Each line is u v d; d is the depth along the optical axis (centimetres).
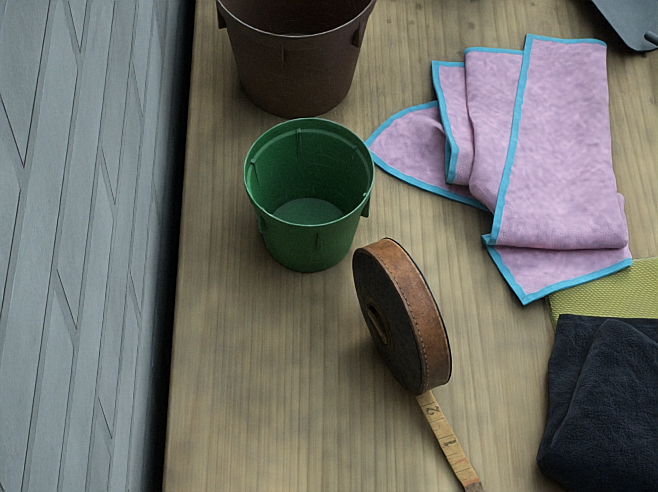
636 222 95.1
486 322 90.0
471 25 105.9
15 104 47.1
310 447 84.5
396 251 80.9
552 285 90.3
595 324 88.9
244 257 92.8
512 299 91.1
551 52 103.7
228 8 96.9
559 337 87.8
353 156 89.7
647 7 106.7
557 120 99.7
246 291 91.1
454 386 87.2
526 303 89.8
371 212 95.2
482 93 100.2
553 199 93.8
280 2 101.9
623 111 101.0
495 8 107.1
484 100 99.7
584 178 95.3
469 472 83.1
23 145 48.5
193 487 82.8
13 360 46.9
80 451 61.0
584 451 80.4
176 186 106.4
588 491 80.6
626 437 81.0
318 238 85.9
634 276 92.0
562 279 90.7
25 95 48.8
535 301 91.1
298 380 87.2
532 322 90.1
